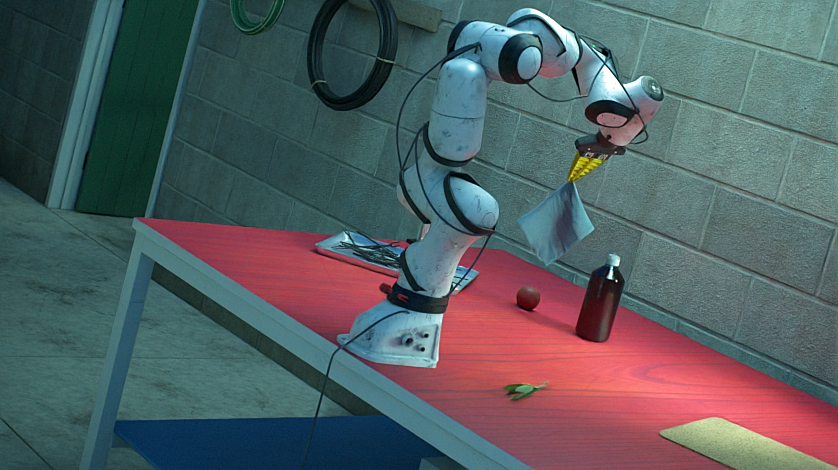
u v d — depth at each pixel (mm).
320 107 5197
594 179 4239
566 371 3139
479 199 2821
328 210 5100
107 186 6675
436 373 2850
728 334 3837
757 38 3892
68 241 6062
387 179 4889
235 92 5588
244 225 5436
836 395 3584
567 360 3239
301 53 5318
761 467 2787
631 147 4156
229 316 5435
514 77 2823
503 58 2815
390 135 4907
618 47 4236
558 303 3822
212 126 5670
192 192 5713
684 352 3642
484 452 2519
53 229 6190
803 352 3667
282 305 3041
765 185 3815
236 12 5462
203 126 5715
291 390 4930
